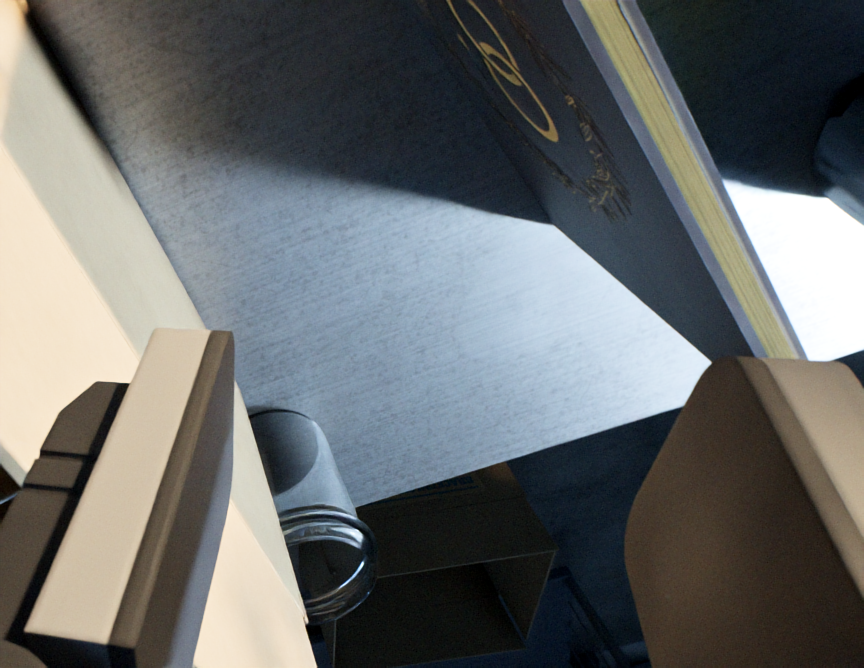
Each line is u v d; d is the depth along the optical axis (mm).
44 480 60
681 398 512
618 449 1713
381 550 1426
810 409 51
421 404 505
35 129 244
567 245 432
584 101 220
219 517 74
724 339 273
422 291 448
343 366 482
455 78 368
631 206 256
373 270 438
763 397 52
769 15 358
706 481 58
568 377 495
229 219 413
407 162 397
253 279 438
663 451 66
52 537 55
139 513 50
